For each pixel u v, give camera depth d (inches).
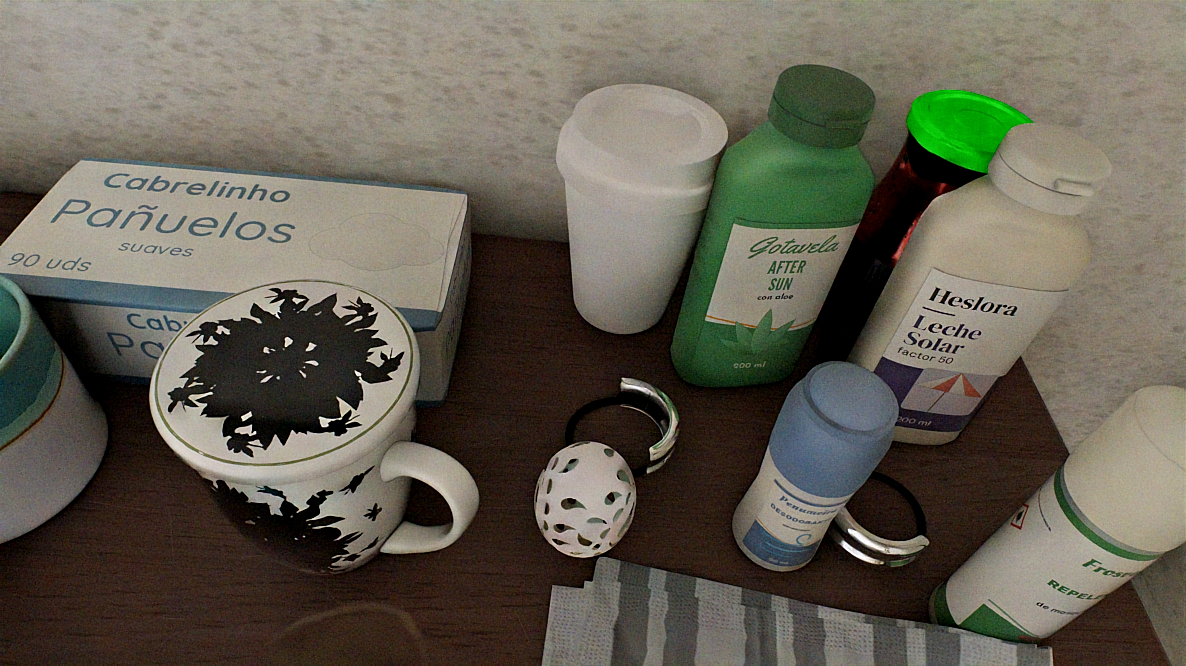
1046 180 10.96
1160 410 8.99
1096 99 16.81
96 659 11.26
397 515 11.88
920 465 15.47
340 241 14.91
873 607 13.17
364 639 11.89
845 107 11.49
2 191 19.56
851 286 16.33
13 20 16.09
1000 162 11.53
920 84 16.71
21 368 11.33
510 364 16.30
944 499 14.93
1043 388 24.35
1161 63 16.11
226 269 14.04
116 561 12.37
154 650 11.45
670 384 16.35
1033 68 16.33
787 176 12.40
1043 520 10.38
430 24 16.03
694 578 13.14
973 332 13.22
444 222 15.64
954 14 15.52
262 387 9.82
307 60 16.70
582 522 11.63
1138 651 13.02
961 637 12.07
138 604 11.92
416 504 13.71
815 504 11.71
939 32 15.82
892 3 15.41
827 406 10.65
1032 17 15.50
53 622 11.57
